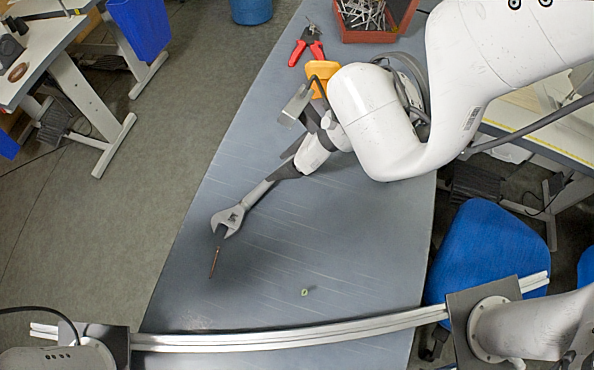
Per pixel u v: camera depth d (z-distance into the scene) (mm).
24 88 747
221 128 1548
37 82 971
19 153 1497
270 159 602
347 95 286
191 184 1393
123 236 1263
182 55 1852
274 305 472
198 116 1589
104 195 1360
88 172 1424
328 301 476
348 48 772
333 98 302
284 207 554
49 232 1252
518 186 1397
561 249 1218
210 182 577
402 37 809
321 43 758
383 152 286
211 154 1472
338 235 530
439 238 1271
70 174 1418
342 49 769
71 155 1479
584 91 564
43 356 254
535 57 118
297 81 706
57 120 1479
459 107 183
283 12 2084
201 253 511
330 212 550
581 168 604
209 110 1608
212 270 495
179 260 504
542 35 105
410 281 489
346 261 508
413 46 790
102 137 1535
